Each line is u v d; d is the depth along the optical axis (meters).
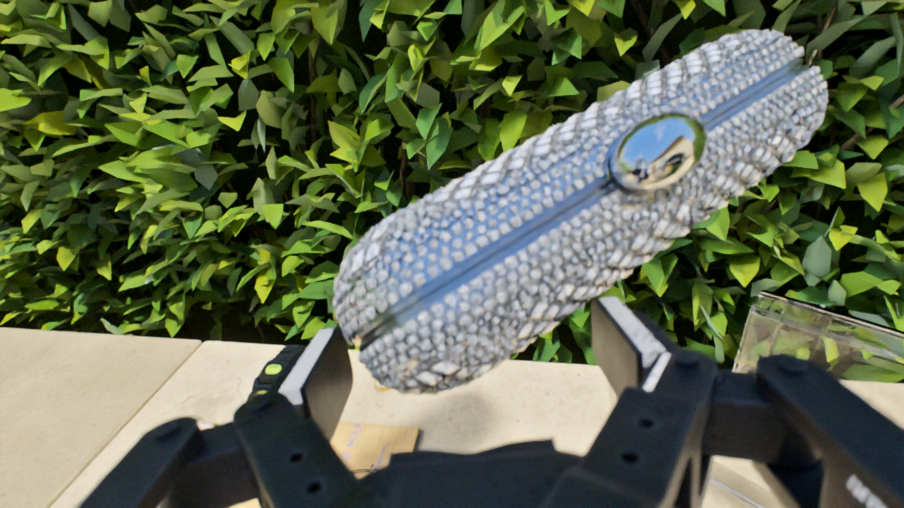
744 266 0.630
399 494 0.073
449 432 0.450
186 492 0.094
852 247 0.694
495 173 0.128
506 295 0.115
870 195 0.544
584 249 0.122
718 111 0.142
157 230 0.681
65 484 0.465
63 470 0.476
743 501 0.358
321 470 0.072
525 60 0.648
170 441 0.093
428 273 0.111
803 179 0.574
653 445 0.068
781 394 0.084
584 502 0.057
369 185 0.679
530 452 0.079
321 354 0.124
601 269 0.128
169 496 0.094
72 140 0.787
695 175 0.136
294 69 0.731
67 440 0.511
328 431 0.120
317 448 0.077
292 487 0.069
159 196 0.672
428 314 0.109
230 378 0.559
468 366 0.116
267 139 0.698
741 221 0.647
